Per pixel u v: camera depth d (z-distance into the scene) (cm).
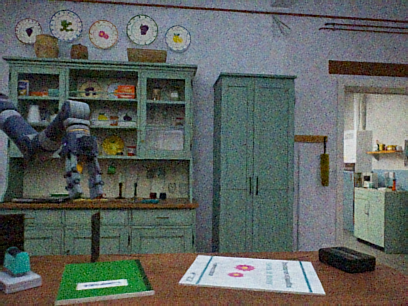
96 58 321.4
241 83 286.9
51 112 314.3
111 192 319.9
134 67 294.1
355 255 81.6
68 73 289.6
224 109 285.1
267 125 290.0
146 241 278.5
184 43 329.6
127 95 302.5
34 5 315.5
